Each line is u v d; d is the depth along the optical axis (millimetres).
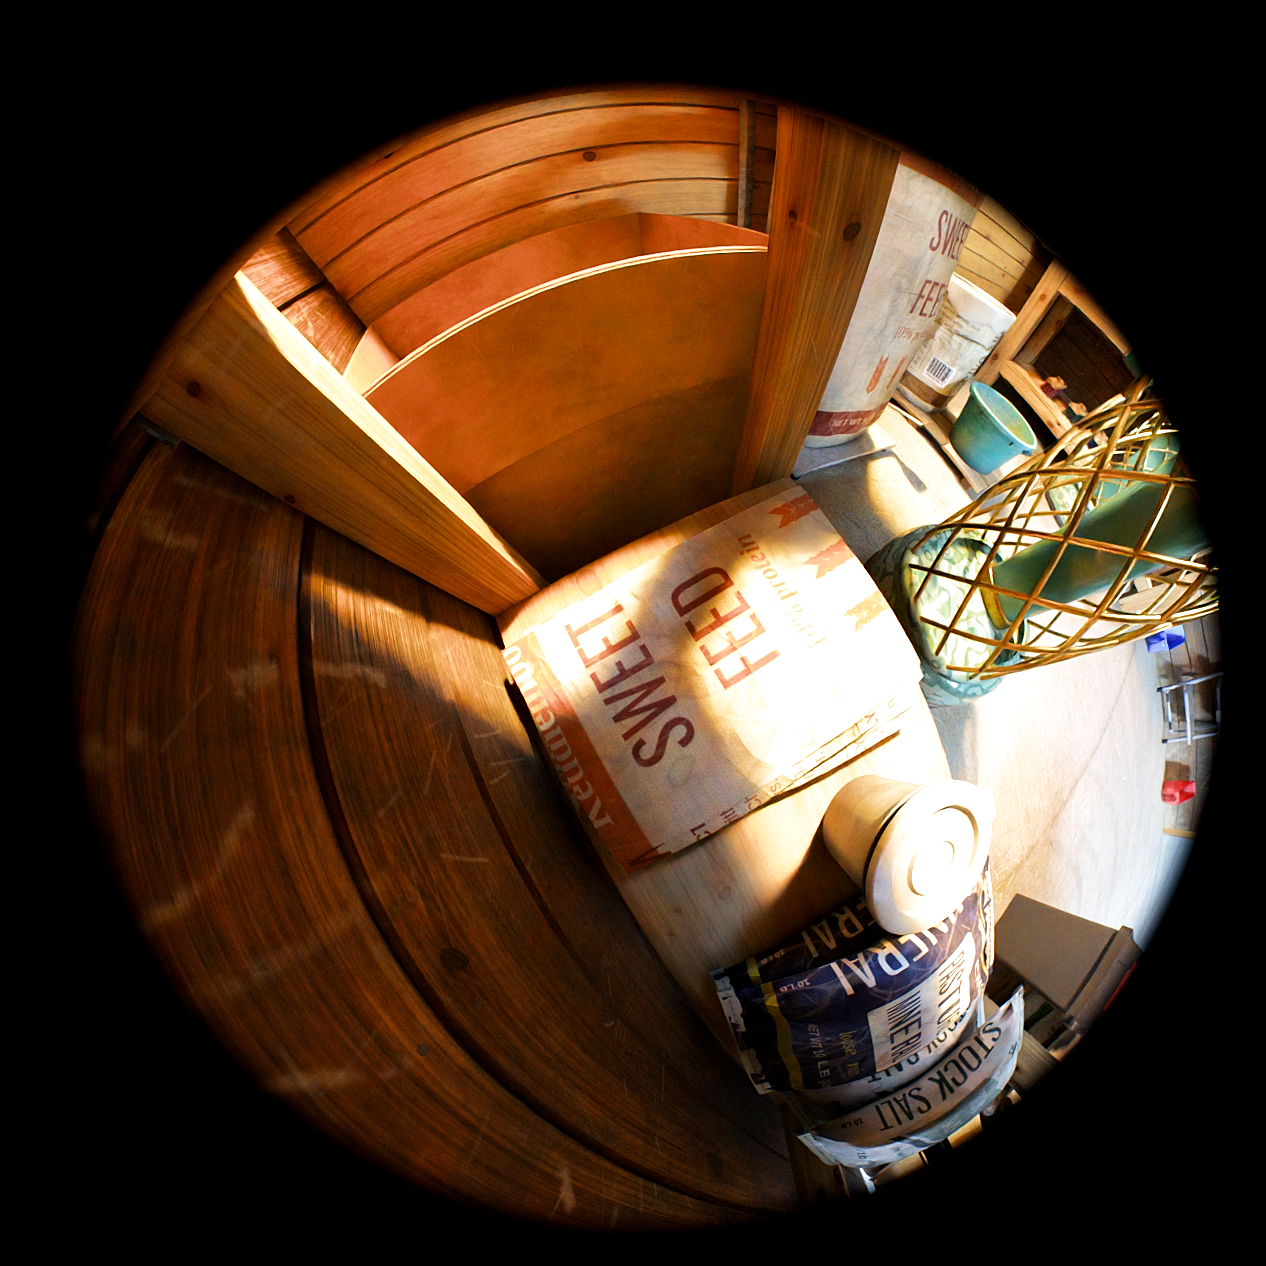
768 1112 177
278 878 58
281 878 59
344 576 173
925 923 157
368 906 96
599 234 237
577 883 287
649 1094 120
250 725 76
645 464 400
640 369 235
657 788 295
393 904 106
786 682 297
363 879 101
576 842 339
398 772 163
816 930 265
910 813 182
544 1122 54
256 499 94
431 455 223
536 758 362
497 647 413
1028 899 337
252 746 74
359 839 111
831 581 314
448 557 263
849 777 322
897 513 633
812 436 596
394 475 157
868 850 201
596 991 191
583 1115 72
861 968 174
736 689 308
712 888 320
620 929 299
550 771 380
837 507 653
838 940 234
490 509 348
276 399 61
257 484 87
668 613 330
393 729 175
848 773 323
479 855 191
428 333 298
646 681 323
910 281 167
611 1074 120
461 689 281
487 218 159
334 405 90
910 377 558
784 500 332
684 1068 178
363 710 156
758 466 347
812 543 324
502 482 319
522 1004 126
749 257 135
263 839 61
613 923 296
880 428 634
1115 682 397
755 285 164
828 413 507
